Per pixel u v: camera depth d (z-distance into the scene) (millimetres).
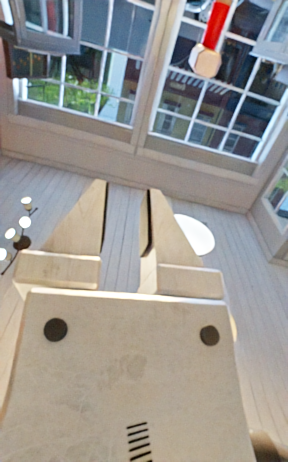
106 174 3041
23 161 2929
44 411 57
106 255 2147
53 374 61
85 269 90
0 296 1635
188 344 73
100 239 103
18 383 58
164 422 62
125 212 2689
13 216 2219
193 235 1442
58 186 2730
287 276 2558
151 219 120
